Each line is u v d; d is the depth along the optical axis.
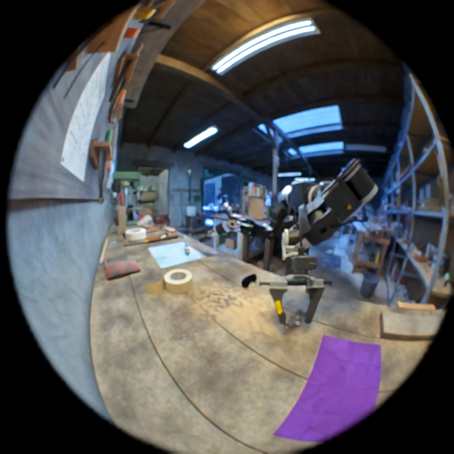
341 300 0.302
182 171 4.193
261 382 0.128
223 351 0.196
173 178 4.007
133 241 0.747
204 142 3.683
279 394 0.099
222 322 0.274
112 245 0.646
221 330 0.250
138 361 0.128
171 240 0.870
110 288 0.300
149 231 1.003
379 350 0.089
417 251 0.528
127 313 0.235
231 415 0.068
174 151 3.778
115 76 0.192
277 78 1.294
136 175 1.306
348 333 0.182
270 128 2.430
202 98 1.818
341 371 0.100
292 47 0.697
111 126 0.535
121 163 2.751
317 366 0.134
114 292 0.290
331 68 0.747
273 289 0.277
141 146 3.067
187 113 2.204
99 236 0.541
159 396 0.077
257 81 1.438
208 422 0.051
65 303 0.083
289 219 2.404
